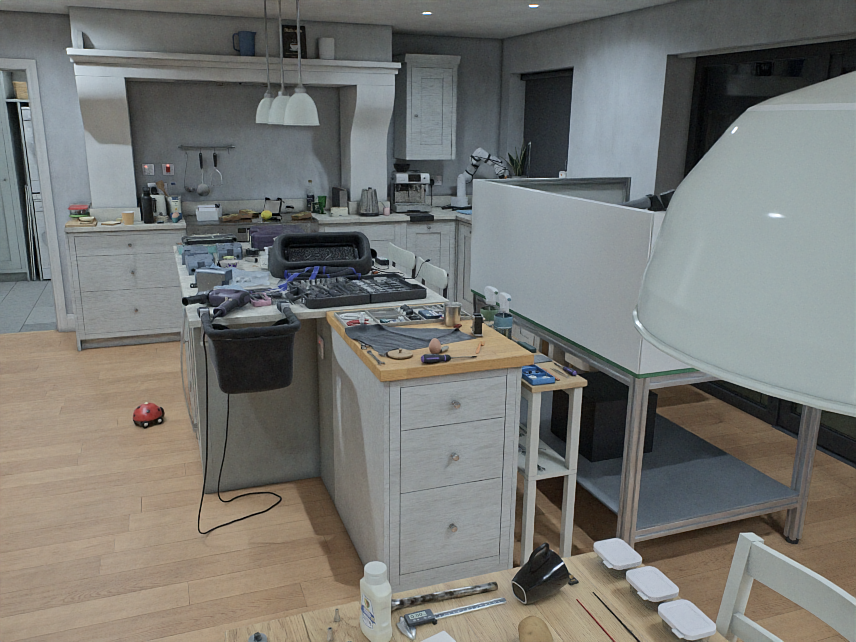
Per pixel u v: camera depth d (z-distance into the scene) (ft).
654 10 15.368
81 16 16.681
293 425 11.545
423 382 8.170
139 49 17.232
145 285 18.254
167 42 17.393
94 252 17.673
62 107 18.425
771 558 4.946
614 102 16.905
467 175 21.938
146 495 11.277
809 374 1.384
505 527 9.055
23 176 26.044
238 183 20.303
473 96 21.993
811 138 1.473
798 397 1.392
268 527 10.433
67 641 8.162
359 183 20.285
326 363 10.787
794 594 4.832
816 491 11.679
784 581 4.883
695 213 1.658
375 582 4.469
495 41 21.807
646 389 8.590
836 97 1.508
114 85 17.017
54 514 10.724
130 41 17.129
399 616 4.817
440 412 8.339
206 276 10.759
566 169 20.022
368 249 12.289
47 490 11.402
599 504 11.173
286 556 9.752
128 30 17.061
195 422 12.915
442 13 16.733
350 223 19.642
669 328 1.679
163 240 18.136
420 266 12.836
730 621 5.183
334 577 9.320
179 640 8.185
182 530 10.338
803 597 4.777
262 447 11.459
